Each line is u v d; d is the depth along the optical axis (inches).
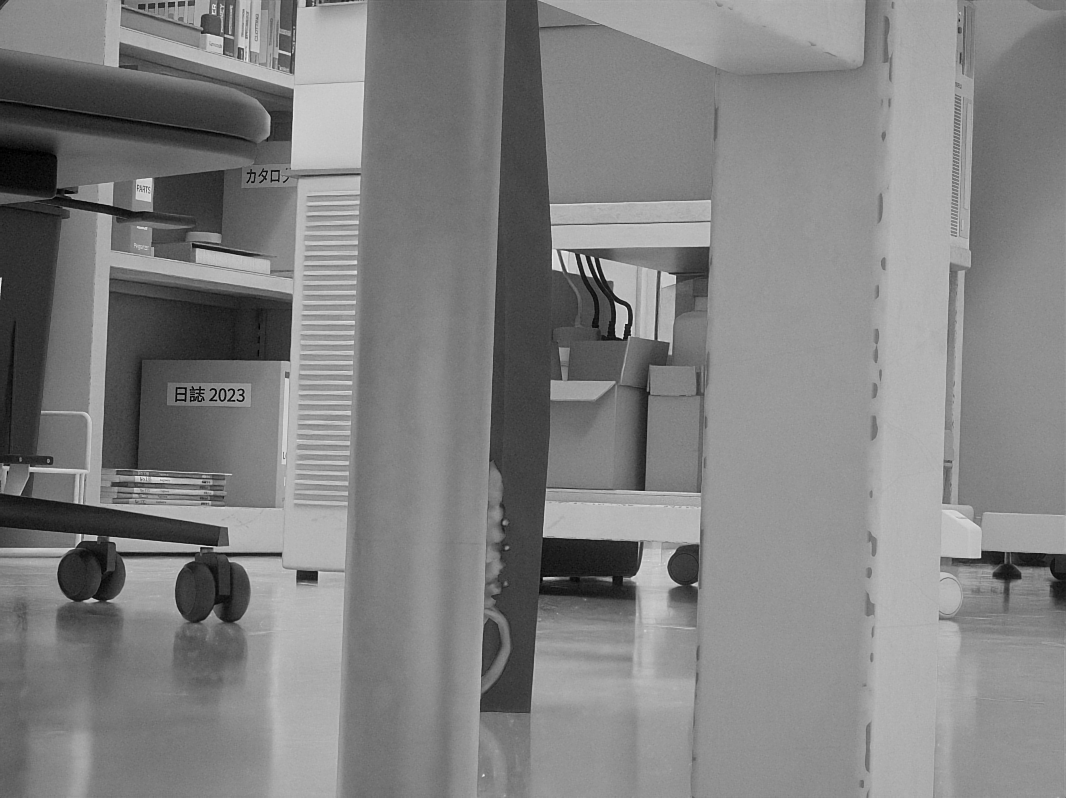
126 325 185.35
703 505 21.62
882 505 20.98
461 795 23.41
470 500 23.49
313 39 132.37
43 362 155.11
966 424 144.92
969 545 110.74
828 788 20.95
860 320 21.02
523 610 54.46
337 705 54.33
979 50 145.64
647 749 47.11
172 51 166.92
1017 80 144.48
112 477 167.10
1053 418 142.54
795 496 21.21
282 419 180.15
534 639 54.42
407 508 23.25
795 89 21.39
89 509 87.29
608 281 147.75
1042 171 143.53
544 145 54.55
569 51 125.50
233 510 171.93
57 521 87.30
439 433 23.31
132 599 101.20
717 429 21.58
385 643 23.24
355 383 23.76
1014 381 143.71
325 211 130.91
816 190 21.26
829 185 21.20
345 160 130.85
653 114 123.15
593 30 124.93
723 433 21.55
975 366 144.83
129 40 163.10
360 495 23.50
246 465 180.91
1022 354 143.56
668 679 66.24
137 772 40.24
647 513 118.26
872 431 20.94
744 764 21.31
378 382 23.41
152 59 173.90
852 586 20.93
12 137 84.88
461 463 23.41
